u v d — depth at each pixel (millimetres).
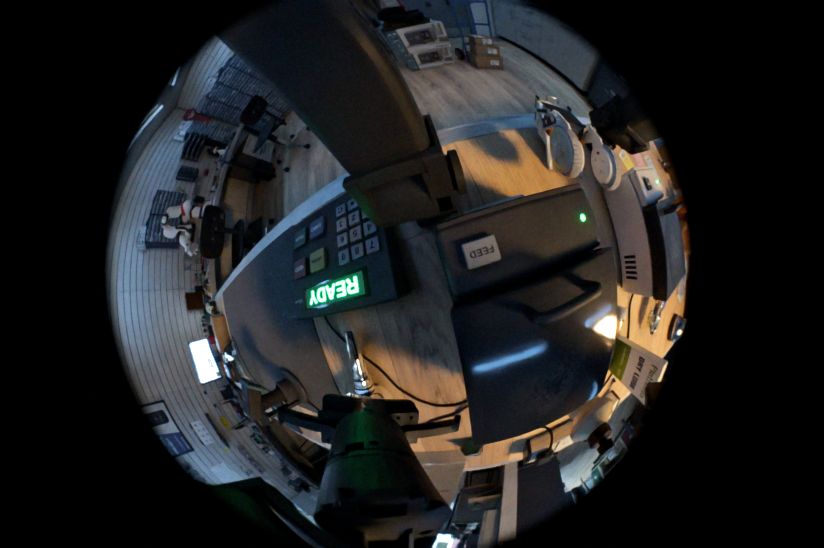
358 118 61
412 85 1069
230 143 1043
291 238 327
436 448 218
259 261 386
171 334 430
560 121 83
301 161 1519
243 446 508
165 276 500
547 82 497
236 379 377
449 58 805
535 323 67
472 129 203
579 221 75
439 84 977
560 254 84
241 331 484
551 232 87
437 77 976
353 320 274
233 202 1585
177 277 684
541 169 168
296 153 1574
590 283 57
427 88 1020
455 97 942
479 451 158
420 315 235
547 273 143
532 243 93
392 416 119
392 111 59
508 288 160
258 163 1550
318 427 97
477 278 106
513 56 549
